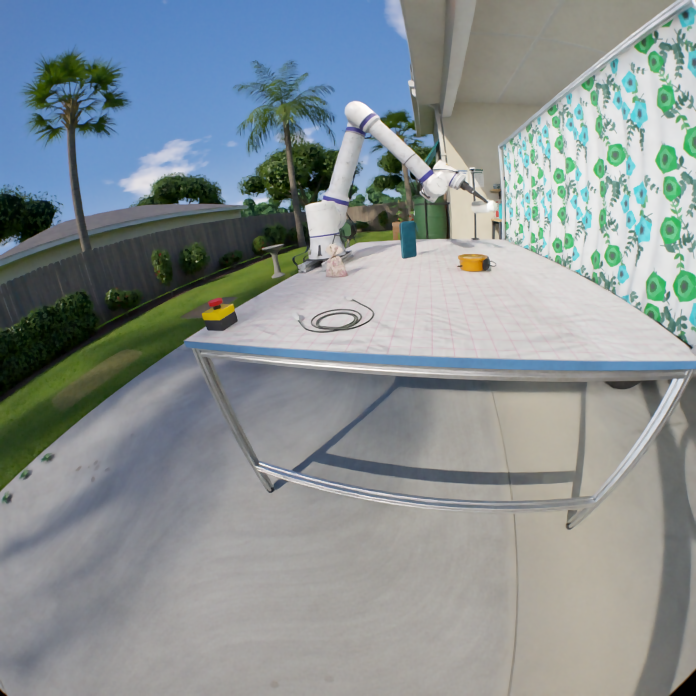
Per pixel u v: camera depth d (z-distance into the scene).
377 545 0.697
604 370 0.294
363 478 0.975
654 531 0.294
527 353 0.360
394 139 0.979
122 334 3.395
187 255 6.300
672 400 0.243
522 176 1.198
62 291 3.436
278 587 0.574
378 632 0.416
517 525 0.623
